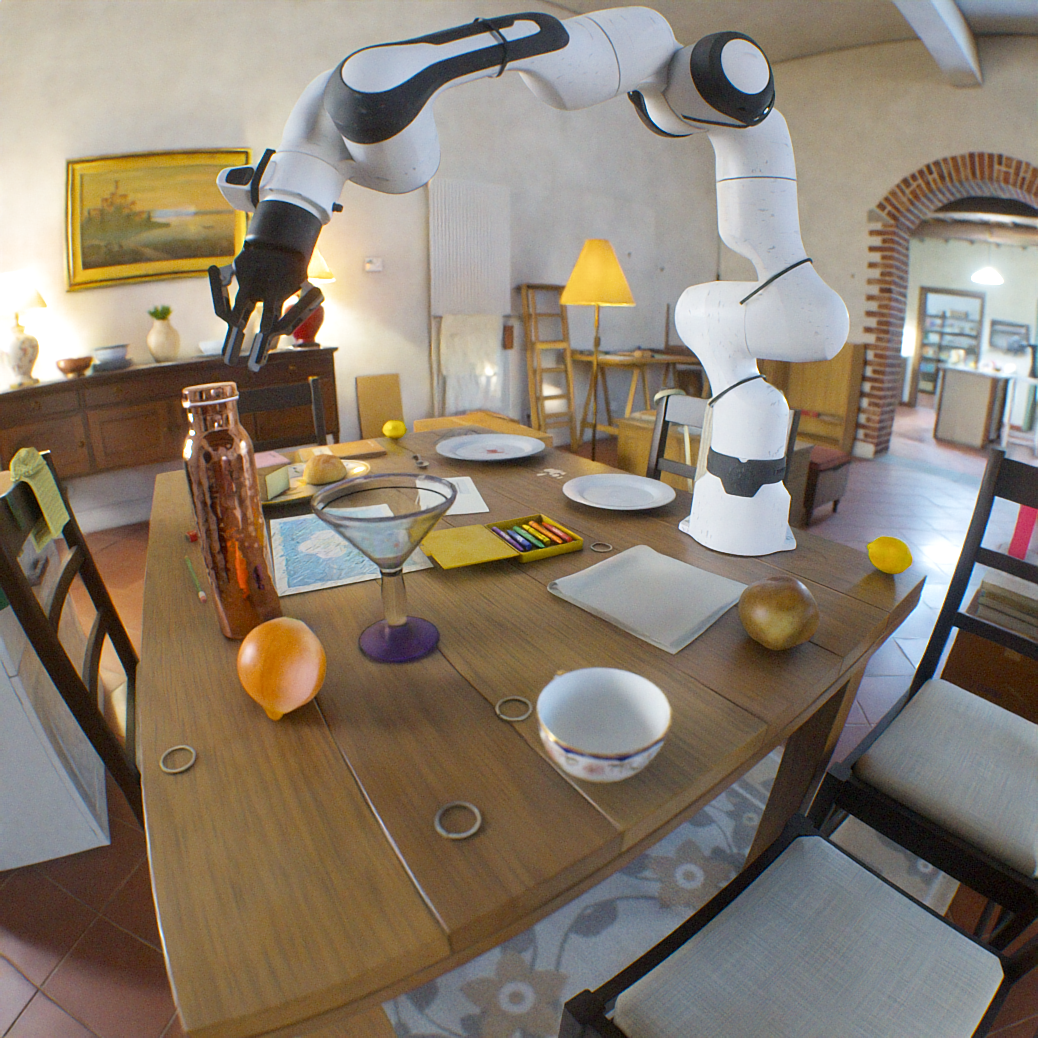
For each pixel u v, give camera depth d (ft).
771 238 1.987
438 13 9.916
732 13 10.848
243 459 1.644
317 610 2.006
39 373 7.887
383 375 12.092
